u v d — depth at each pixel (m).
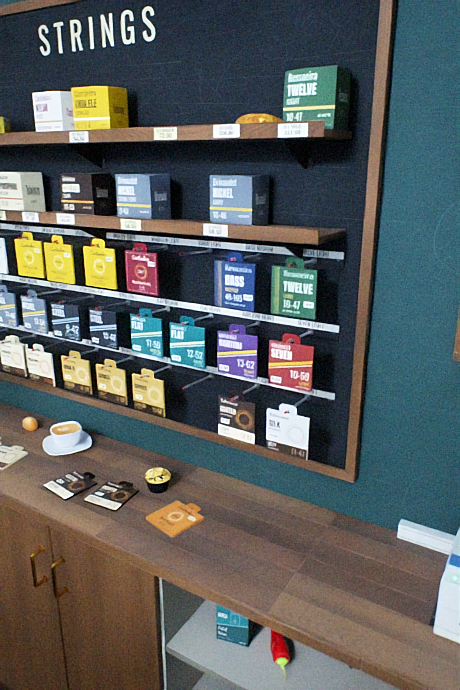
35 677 1.738
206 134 1.164
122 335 1.667
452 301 1.167
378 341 1.275
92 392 1.807
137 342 1.501
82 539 1.384
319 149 1.206
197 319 1.414
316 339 1.333
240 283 1.256
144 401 1.541
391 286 1.225
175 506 1.469
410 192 1.152
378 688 1.270
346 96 1.098
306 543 1.337
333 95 1.058
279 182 1.274
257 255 1.334
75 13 1.443
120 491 1.536
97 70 1.455
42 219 1.489
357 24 1.099
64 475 1.615
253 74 1.238
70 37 1.472
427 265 1.174
